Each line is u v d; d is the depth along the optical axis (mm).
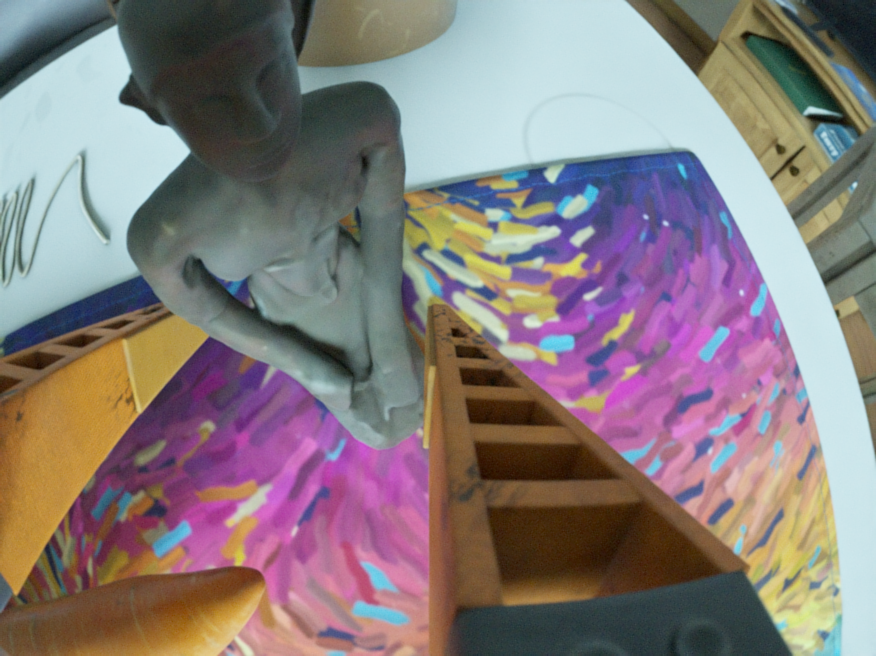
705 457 124
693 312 140
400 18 151
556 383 129
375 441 109
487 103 164
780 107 839
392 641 103
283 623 102
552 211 147
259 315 94
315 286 89
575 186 152
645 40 194
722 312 141
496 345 131
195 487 112
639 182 155
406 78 166
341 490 116
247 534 110
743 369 134
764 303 144
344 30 148
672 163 161
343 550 111
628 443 124
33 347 53
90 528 103
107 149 151
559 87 171
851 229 168
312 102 60
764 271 149
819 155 773
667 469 122
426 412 71
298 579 107
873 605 102
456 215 144
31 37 511
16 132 157
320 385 98
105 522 105
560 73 174
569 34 187
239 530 110
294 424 121
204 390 122
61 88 167
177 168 56
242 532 110
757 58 873
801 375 135
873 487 122
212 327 87
